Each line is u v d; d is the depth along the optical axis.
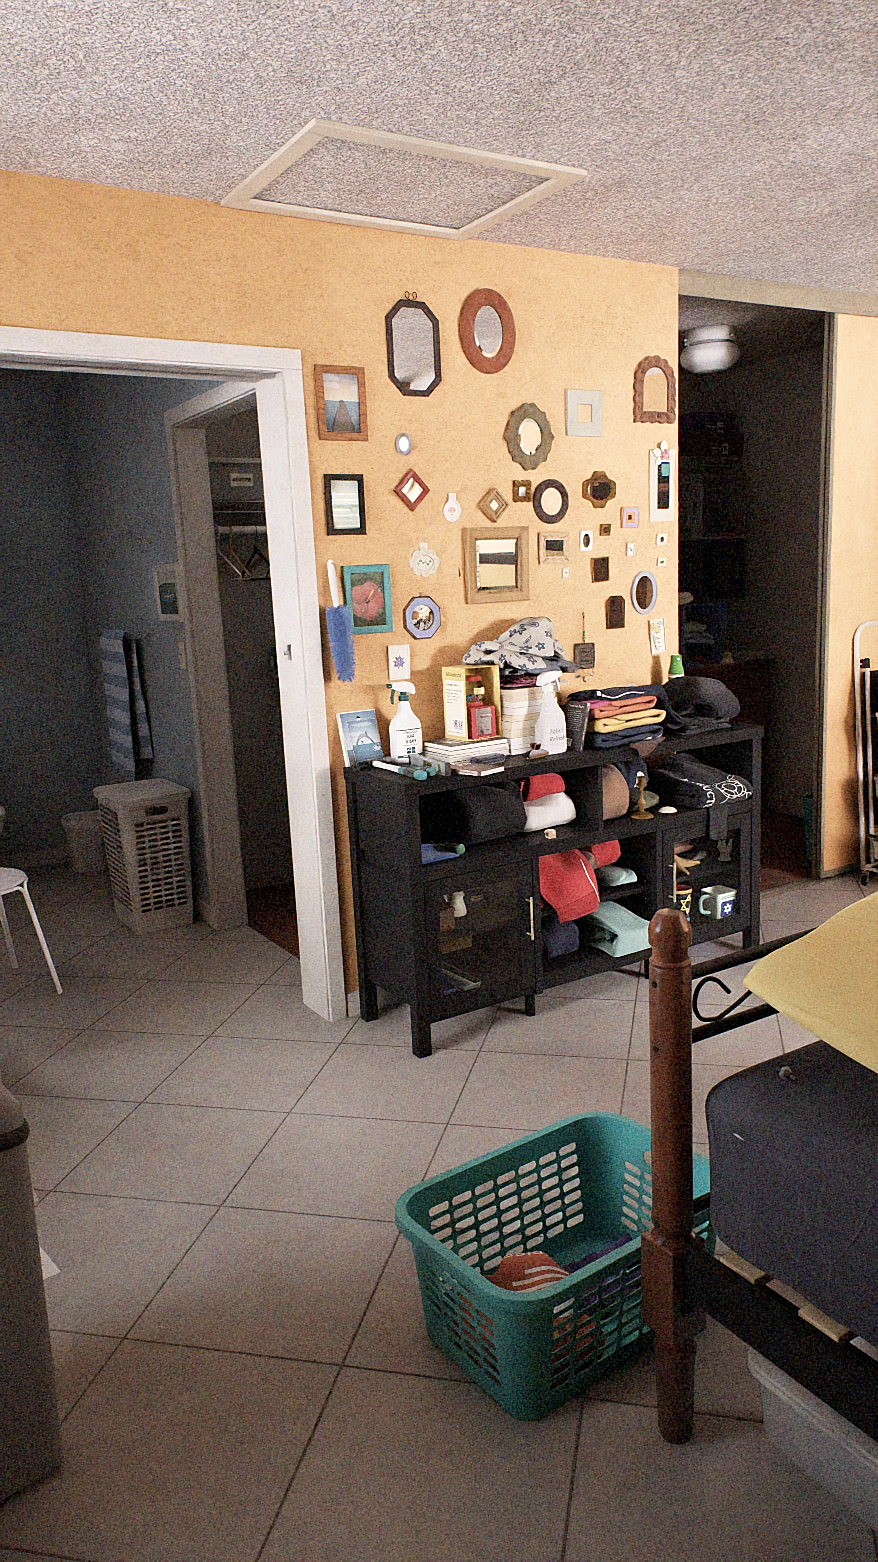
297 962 4.183
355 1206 2.545
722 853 4.027
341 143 2.692
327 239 3.232
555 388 3.736
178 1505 1.756
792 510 5.888
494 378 3.602
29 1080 3.291
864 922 1.769
